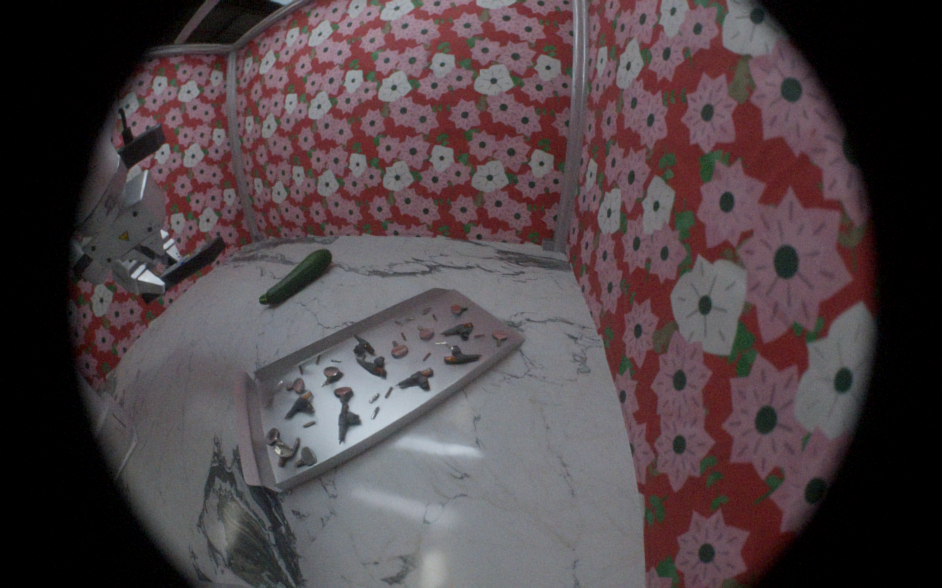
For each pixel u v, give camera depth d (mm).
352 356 298
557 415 239
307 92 410
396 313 370
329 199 604
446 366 296
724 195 104
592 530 128
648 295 219
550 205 553
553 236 599
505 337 333
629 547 103
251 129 457
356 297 412
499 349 322
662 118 160
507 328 357
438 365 297
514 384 276
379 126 479
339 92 420
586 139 405
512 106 429
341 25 295
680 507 90
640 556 91
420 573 102
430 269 500
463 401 256
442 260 535
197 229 421
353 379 268
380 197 592
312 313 368
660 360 183
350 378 268
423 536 132
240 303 376
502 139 478
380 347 316
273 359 274
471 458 200
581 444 207
